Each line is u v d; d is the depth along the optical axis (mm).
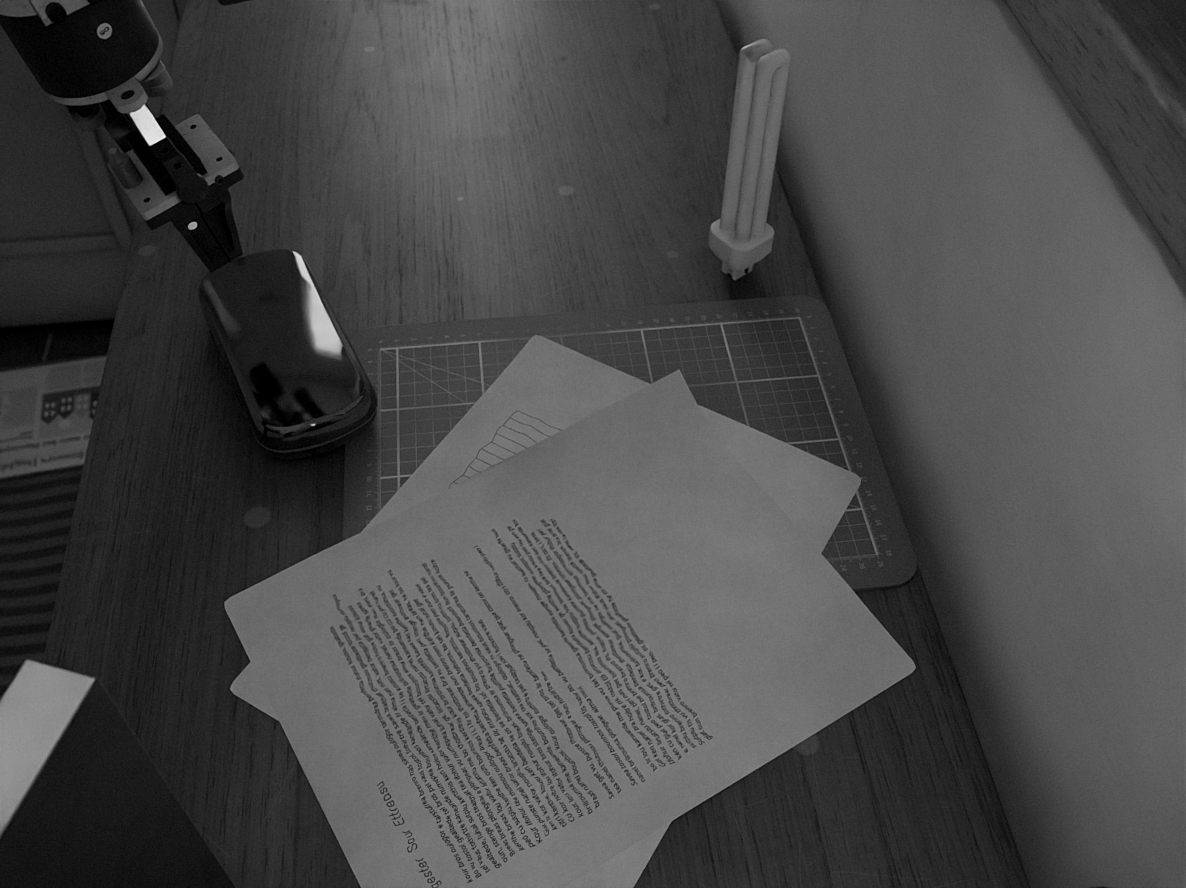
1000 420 530
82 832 340
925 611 594
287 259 708
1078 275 449
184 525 624
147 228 782
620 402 659
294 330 662
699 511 629
